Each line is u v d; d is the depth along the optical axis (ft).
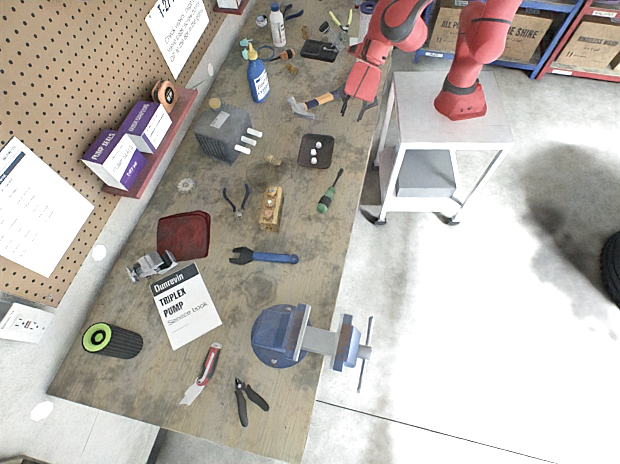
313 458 5.106
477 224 6.808
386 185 6.400
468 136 4.640
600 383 5.498
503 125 4.717
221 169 3.879
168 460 5.123
